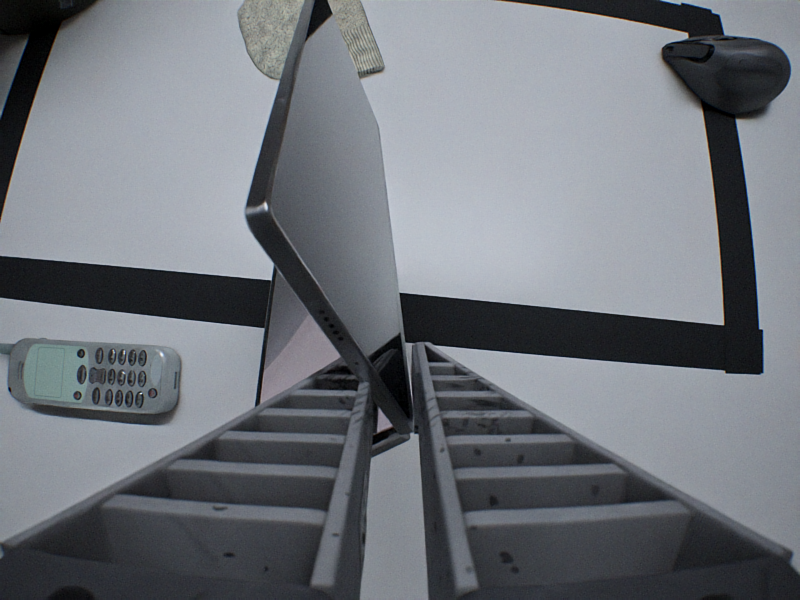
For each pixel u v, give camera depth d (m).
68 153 0.350
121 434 0.314
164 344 0.325
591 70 0.359
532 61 0.360
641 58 0.362
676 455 0.310
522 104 0.354
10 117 0.357
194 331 0.326
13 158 0.350
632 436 0.312
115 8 0.374
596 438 0.312
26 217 0.342
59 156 0.350
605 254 0.334
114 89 0.359
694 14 0.371
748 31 0.370
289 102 0.086
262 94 0.356
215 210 0.340
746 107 0.344
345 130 0.133
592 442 0.066
